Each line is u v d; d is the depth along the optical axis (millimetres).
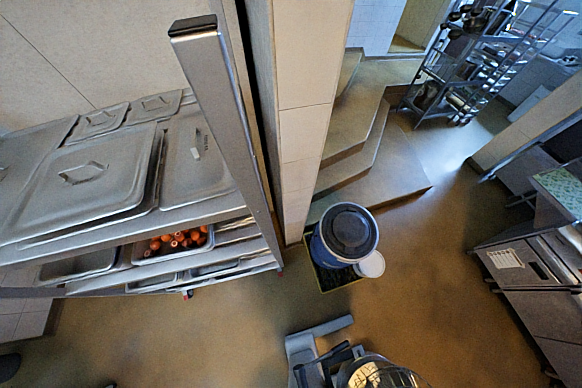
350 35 2409
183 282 936
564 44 2109
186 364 1163
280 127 426
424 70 2083
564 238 826
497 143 1817
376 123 2138
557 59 2040
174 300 1403
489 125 2690
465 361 1121
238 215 346
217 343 1246
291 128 439
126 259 573
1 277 1008
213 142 398
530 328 1057
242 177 234
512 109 2993
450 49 3274
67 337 1205
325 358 736
